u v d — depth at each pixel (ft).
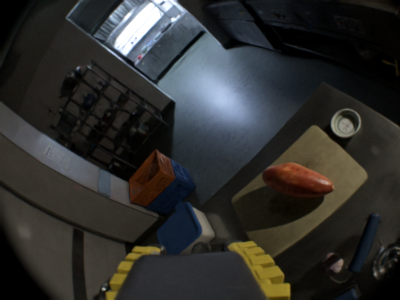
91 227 6.304
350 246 1.150
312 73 6.178
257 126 6.750
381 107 3.944
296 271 1.335
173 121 10.951
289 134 2.133
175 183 6.745
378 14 2.125
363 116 1.591
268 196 1.883
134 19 14.951
